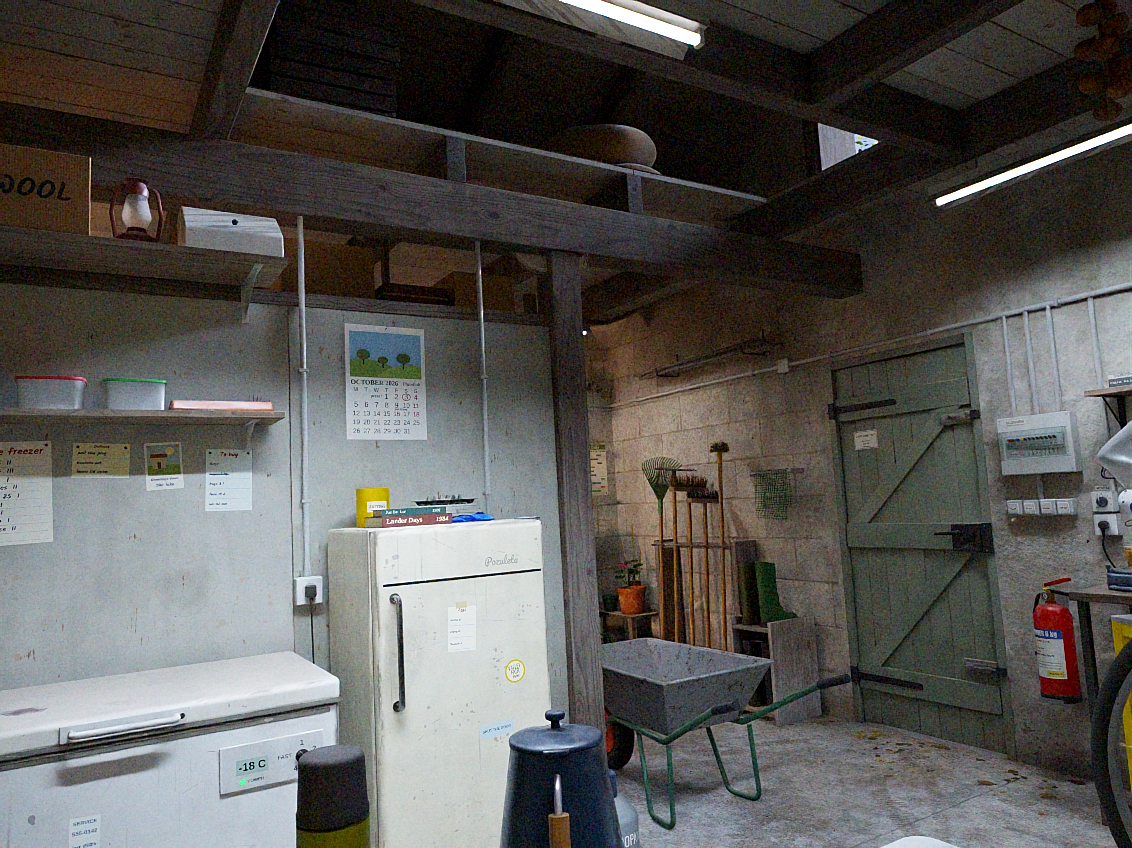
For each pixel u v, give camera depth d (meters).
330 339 2.820
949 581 3.895
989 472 3.724
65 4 2.203
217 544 2.553
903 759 3.722
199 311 2.604
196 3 2.231
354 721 2.407
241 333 2.665
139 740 1.851
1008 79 2.904
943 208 3.932
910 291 4.087
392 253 4.490
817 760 3.774
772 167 4.914
